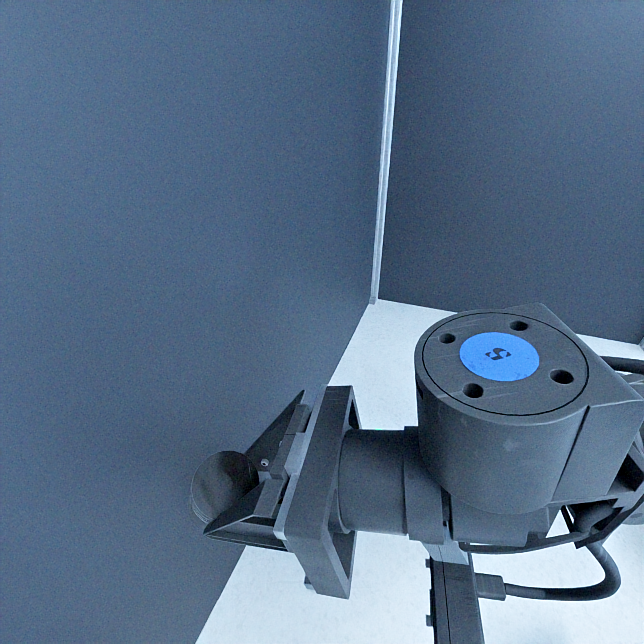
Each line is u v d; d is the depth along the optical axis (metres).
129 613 0.226
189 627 0.312
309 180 0.384
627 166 0.577
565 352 0.102
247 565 0.393
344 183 0.513
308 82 0.333
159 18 0.162
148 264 0.190
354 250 0.658
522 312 0.124
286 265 0.370
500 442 0.092
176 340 0.225
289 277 0.384
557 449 0.092
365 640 0.330
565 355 0.101
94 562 0.189
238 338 0.302
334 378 0.678
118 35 0.145
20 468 0.141
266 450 0.233
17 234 0.125
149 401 0.211
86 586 0.186
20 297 0.130
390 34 0.590
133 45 0.153
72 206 0.143
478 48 0.568
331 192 0.464
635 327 0.726
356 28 0.431
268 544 0.187
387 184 0.763
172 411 0.234
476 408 0.094
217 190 0.235
